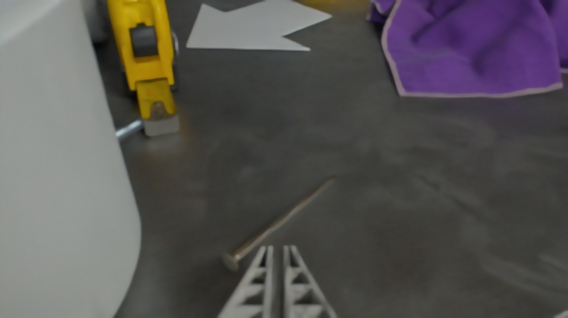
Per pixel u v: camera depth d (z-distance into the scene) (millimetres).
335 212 192
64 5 103
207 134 235
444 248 178
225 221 185
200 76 286
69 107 107
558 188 211
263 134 237
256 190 201
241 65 302
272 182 206
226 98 265
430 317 152
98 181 126
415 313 153
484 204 200
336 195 201
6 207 92
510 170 221
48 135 99
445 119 257
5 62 84
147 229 179
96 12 286
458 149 233
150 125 226
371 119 253
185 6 391
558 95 287
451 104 271
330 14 389
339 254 173
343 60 315
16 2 94
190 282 160
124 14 231
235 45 323
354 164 219
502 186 210
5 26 85
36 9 93
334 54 322
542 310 156
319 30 358
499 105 273
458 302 158
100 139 127
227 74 290
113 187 138
